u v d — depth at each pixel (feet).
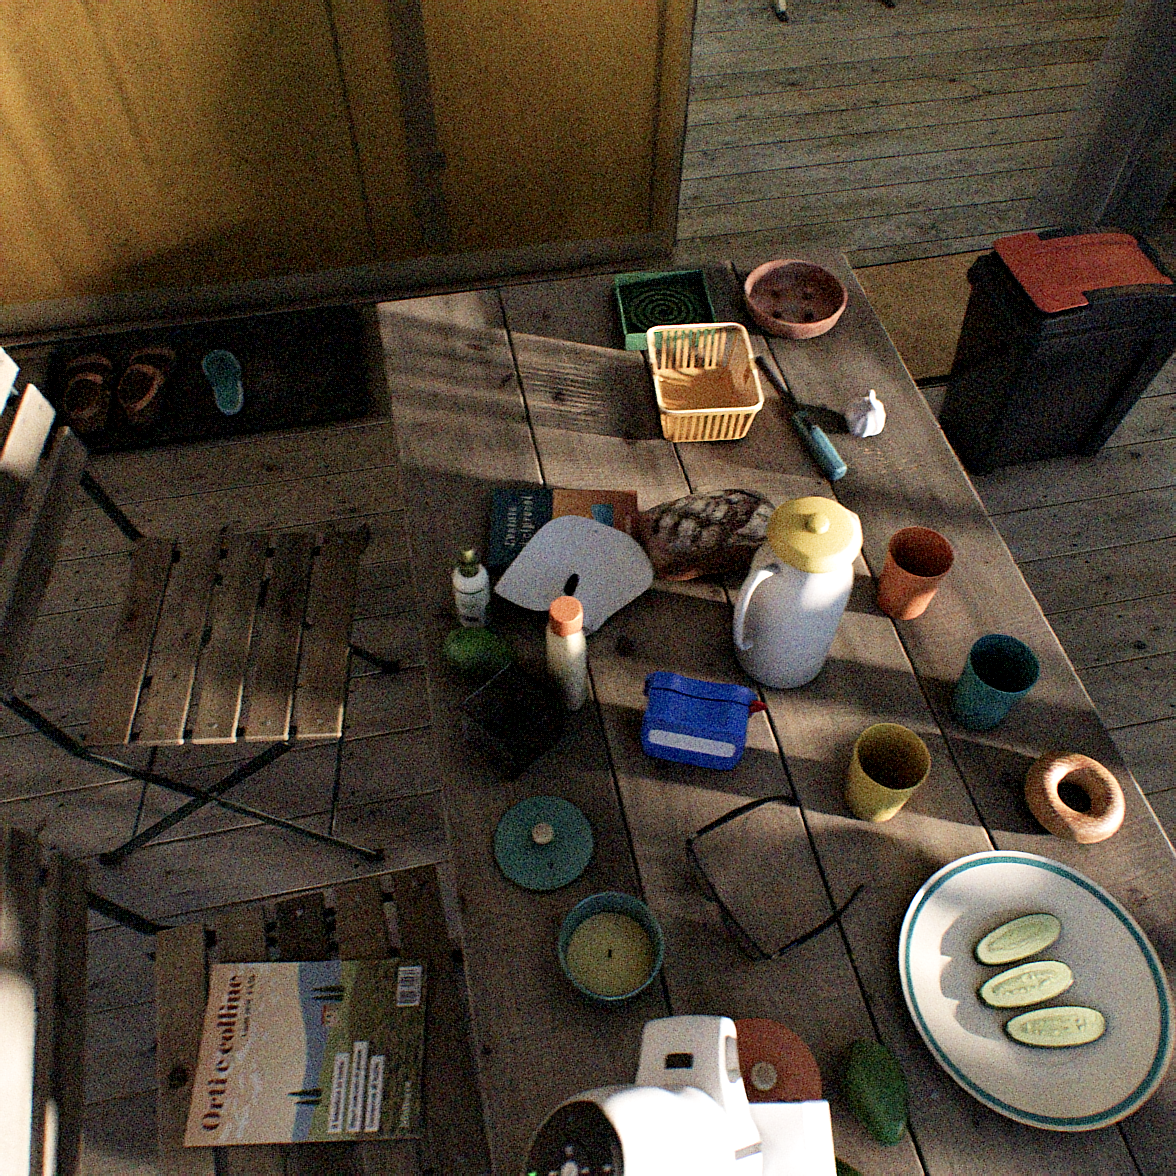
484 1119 5.316
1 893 3.405
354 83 7.575
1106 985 3.350
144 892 5.971
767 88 11.159
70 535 7.471
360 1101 3.987
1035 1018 3.263
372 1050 4.094
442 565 4.316
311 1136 3.915
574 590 4.253
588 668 4.075
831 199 10.007
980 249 9.566
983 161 10.424
